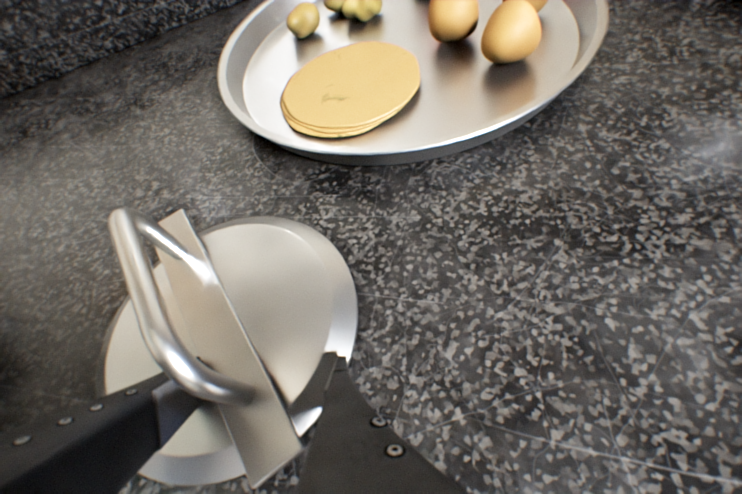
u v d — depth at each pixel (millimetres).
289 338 151
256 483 119
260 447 125
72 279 216
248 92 286
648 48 236
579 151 200
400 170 216
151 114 300
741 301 145
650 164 187
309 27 305
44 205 259
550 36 256
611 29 253
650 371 137
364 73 261
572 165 196
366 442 81
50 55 356
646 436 127
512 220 184
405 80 248
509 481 127
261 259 175
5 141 319
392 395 149
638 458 124
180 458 136
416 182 209
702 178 178
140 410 107
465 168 208
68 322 199
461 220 189
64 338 194
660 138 195
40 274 223
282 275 168
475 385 146
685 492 117
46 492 77
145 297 111
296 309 158
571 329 151
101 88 341
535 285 164
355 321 159
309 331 153
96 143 291
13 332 202
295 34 308
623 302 153
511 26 219
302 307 159
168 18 374
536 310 157
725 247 158
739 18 236
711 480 118
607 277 160
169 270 175
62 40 352
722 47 224
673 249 161
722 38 229
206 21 380
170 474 137
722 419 126
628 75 226
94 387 175
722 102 201
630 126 203
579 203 182
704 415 127
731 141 186
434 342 158
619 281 158
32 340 197
